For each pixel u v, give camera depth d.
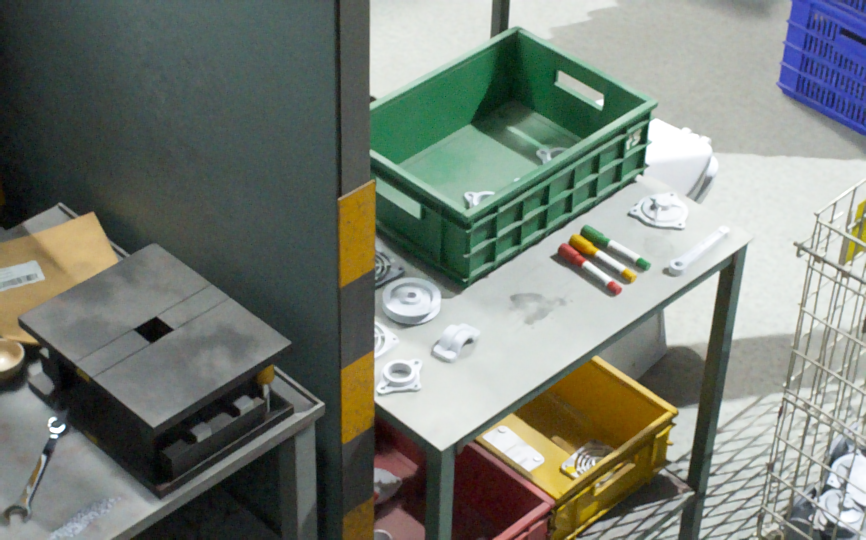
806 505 3.476
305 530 2.819
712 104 4.794
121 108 2.790
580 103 3.234
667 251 3.066
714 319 3.211
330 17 2.298
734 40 5.025
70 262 2.905
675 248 3.072
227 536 2.945
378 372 2.829
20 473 2.571
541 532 3.252
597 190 3.114
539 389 2.840
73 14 2.770
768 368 4.040
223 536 2.945
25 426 2.640
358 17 2.318
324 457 2.812
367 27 2.340
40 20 2.854
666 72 4.900
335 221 2.497
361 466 2.817
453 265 2.967
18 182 3.170
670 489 3.458
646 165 3.194
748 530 3.682
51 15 2.821
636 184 3.202
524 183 2.935
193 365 2.544
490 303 2.957
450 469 2.765
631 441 3.324
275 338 2.590
